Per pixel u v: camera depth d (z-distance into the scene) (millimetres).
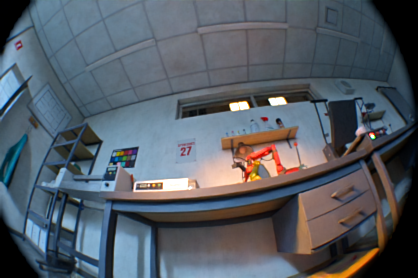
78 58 1651
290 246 555
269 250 827
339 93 1756
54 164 1256
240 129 1646
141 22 1481
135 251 953
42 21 923
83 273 723
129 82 2124
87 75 1906
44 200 1256
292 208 584
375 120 1248
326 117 1512
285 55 1864
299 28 1509
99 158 1735
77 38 1411
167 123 1922
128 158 1649
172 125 1880
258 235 928
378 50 1275
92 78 1965
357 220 339
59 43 1352
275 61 1958
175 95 2327
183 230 1058
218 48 1838
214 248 926
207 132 1702
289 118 1619
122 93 2263
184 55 1897
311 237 390
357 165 507
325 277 327
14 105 897
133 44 1692
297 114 1636
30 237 604
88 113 2489
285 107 1749
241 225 1012
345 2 918
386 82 1756
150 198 608
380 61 1442
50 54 1419
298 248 466
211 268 819
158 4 1332
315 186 528
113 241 726
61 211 863
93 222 1147
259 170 658
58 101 1839
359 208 348
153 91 2297
